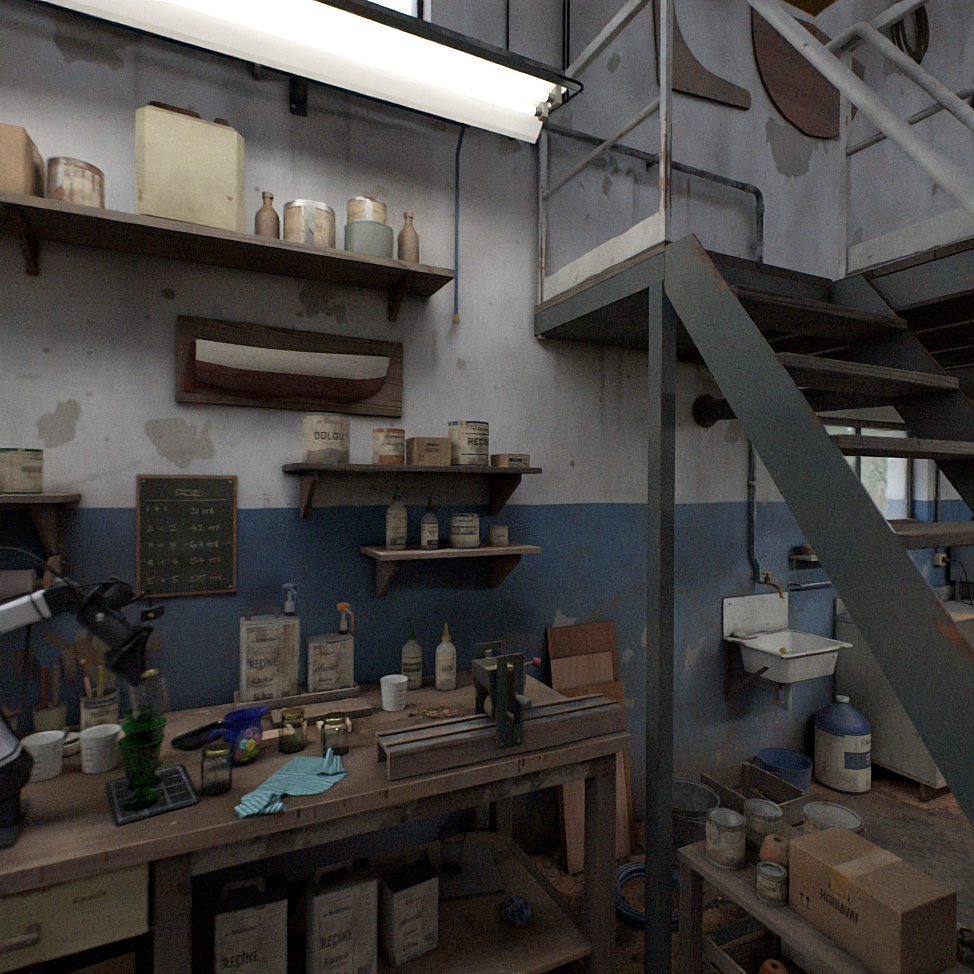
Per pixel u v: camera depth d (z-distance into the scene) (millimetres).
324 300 2210
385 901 1763
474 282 2473
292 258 1977
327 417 1973
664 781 1904
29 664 1832
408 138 2347
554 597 2651
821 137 3392
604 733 1804
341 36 1728
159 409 1981
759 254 3117
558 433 2655
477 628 2489
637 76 2833
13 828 1280
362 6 1667
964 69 4029
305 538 2187
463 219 2450
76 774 1539
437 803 1569
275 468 2140
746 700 3173
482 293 2489
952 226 1905
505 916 1894
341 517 2243
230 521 2070
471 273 2467
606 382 2766
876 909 1407
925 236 1976
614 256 2128
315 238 1978
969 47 4054
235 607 2086
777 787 2827
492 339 2511
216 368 1966
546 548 2631
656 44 2867
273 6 1561
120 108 1928
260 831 1353
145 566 1960
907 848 2666
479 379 2486
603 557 2765
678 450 2957
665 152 1885
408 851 2260
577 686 2634
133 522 1951
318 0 1566
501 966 1724
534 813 2613
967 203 1130
